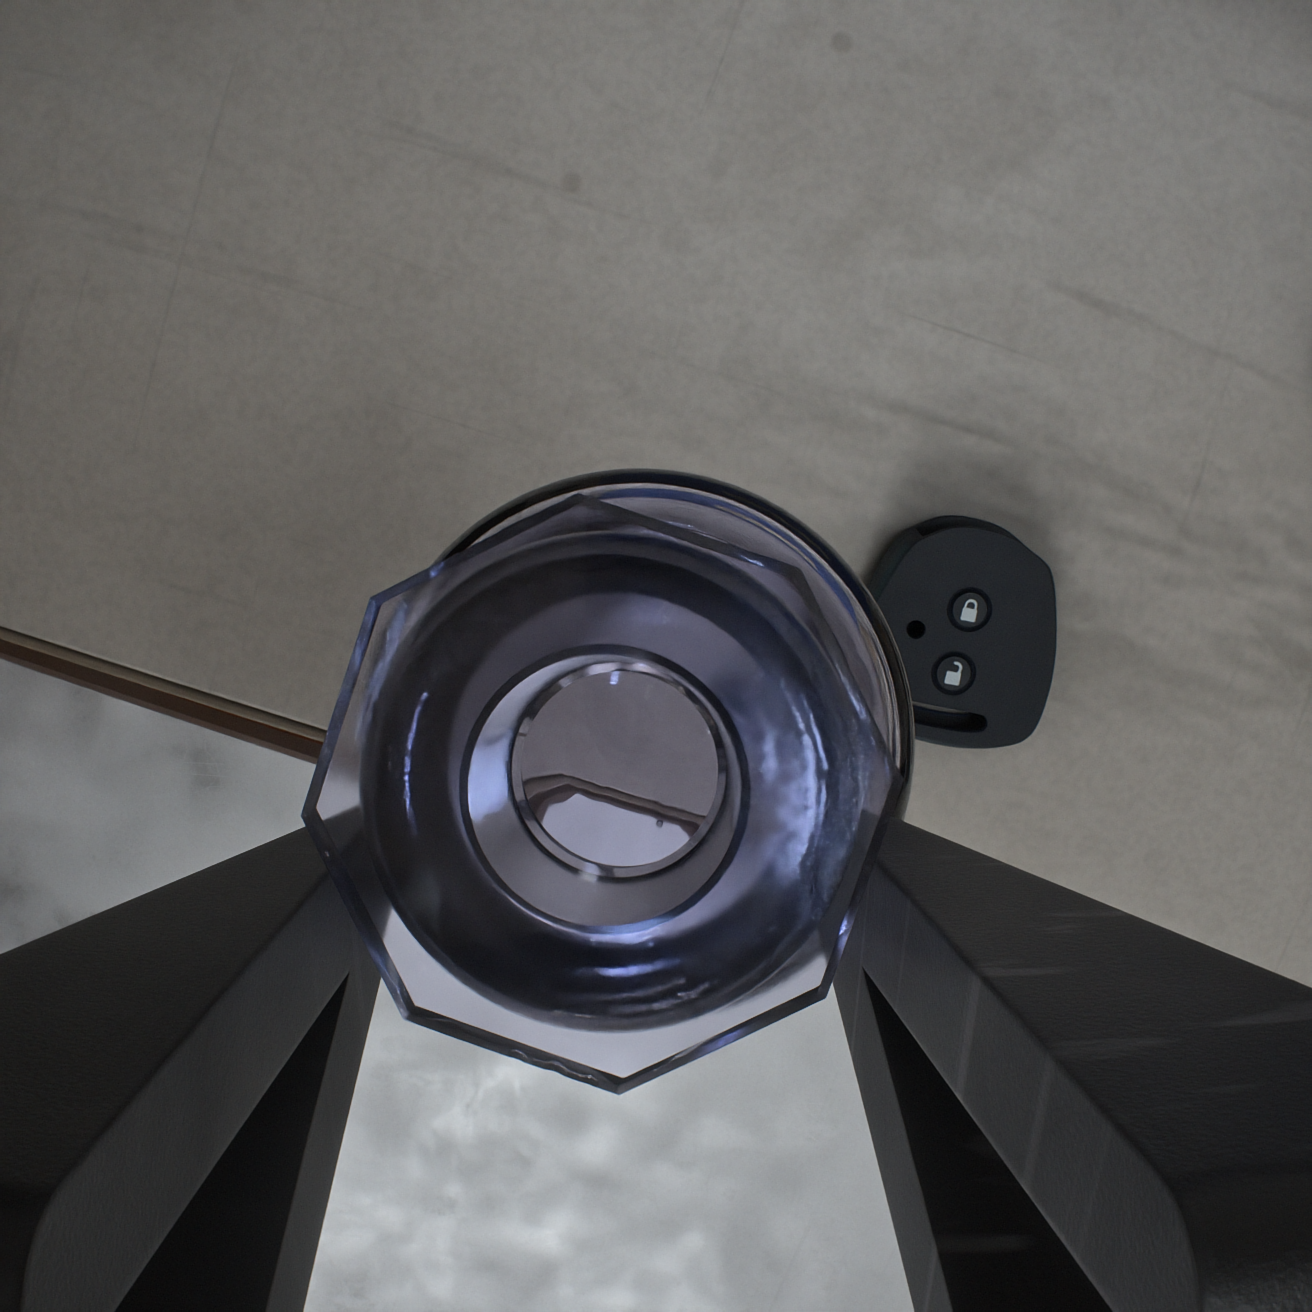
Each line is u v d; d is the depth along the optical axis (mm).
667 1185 566
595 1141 562
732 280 372
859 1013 132
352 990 130
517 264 370
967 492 384
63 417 377
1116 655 394
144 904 111
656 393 378
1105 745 399
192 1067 91
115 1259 79
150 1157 84
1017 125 364
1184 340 376
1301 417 381
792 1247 573
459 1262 573
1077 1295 109
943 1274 110
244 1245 111
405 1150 562
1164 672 395
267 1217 112
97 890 538
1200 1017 92
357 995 132
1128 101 363
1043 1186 90
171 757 527
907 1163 119
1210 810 404
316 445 379
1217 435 382
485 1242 571
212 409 377
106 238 367
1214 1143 77
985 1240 112
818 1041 554
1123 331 376
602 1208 568
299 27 357
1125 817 404
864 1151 564
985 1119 100
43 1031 89
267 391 376
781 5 358
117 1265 80
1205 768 401
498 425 379
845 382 378
